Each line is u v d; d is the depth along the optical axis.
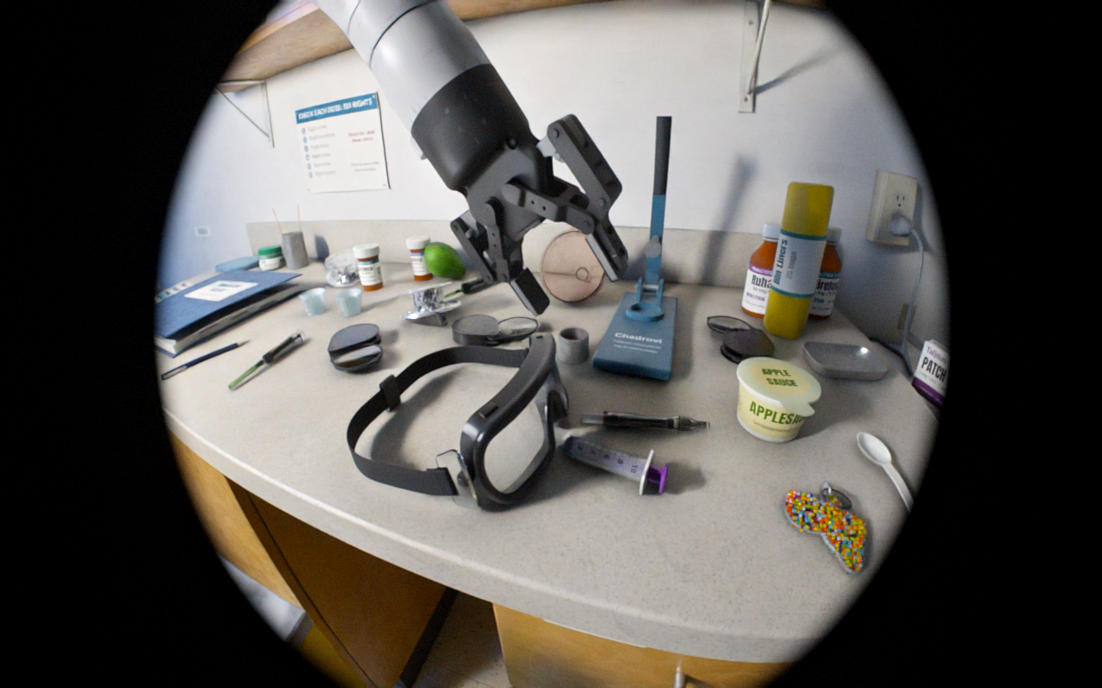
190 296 0.586
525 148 0.224
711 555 0.214
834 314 0.556
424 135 0.220
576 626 0.207
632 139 0.655
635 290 0.671
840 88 0.519
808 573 0.194
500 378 0.407
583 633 0.246
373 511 0.247
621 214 0.711
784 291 0.463
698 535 0.228
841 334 0.490
